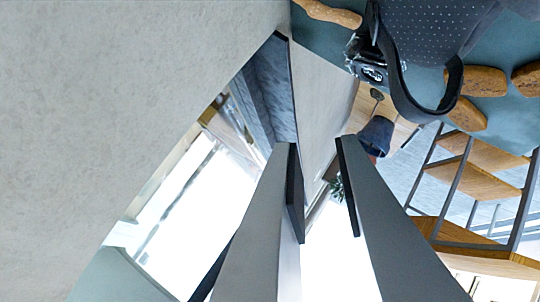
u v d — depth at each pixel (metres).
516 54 0.319
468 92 0.371
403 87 0.243
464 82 0.362
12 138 0.095
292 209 0.066
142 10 0.200
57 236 0.127
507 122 0.400
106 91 0.184
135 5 0.192
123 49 0.192
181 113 0.298
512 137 0.419
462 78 0.262
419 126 2.316
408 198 1.725
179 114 0.295
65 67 0.140
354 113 1.629
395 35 0.304
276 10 0.424
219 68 0.344
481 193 1.750
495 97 0.378
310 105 0.857
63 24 0.132
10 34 0.093
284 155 0.087
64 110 0.143
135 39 0.202
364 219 0.058
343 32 0.428
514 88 0.353
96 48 0.165
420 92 0.440
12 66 0.096
